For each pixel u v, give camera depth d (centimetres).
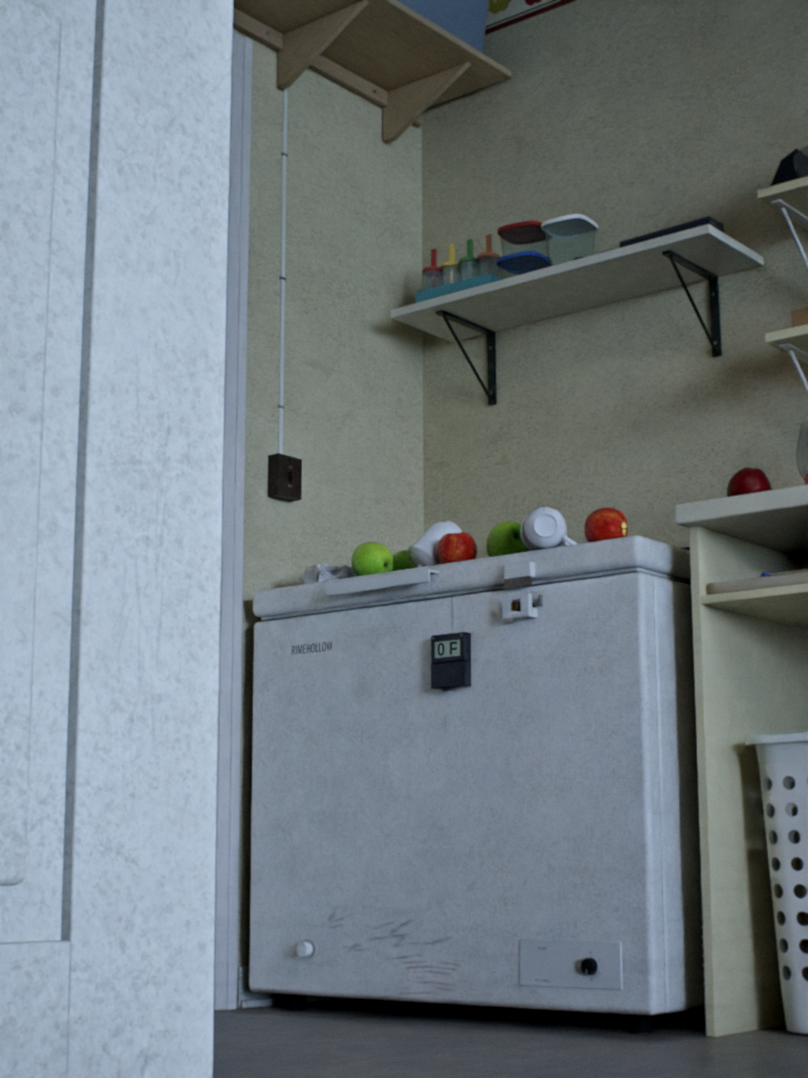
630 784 282.9
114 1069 87.4
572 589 296.5
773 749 280.9
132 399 94.6
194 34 103.0
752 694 297.8
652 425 366.2
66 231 92.7
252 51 376.2
